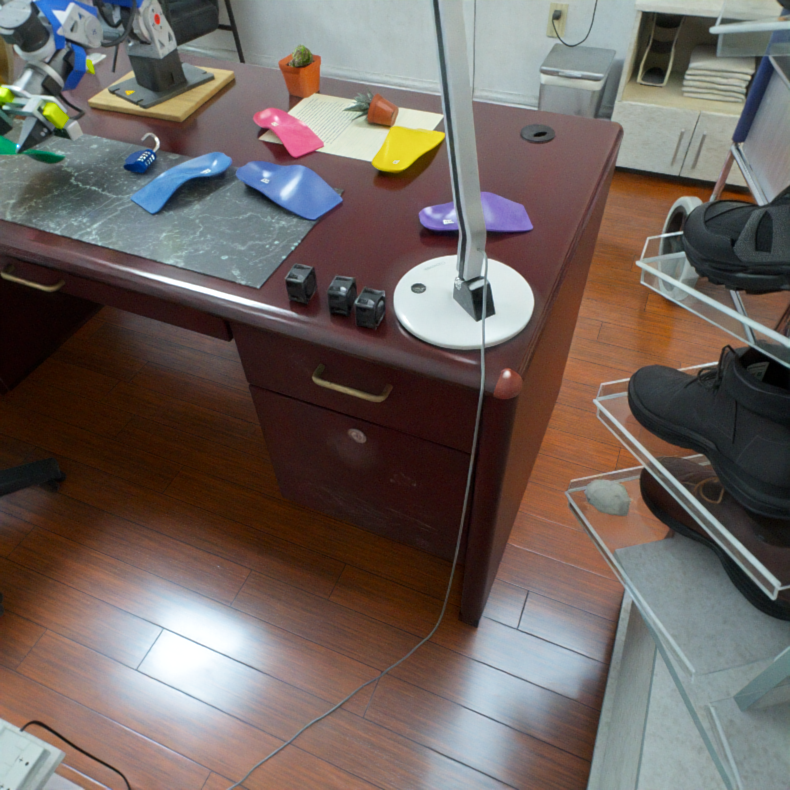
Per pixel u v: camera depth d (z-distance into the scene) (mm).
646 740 797
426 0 2639
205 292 922
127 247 992
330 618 1390
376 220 1027
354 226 1017
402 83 2910
